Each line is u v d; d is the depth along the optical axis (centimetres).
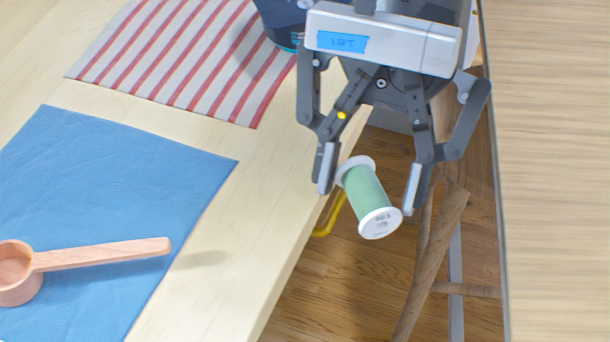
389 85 53.1
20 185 69.1
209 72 78.4
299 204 66.7
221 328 58.8
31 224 66.1
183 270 62.5
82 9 86.9
